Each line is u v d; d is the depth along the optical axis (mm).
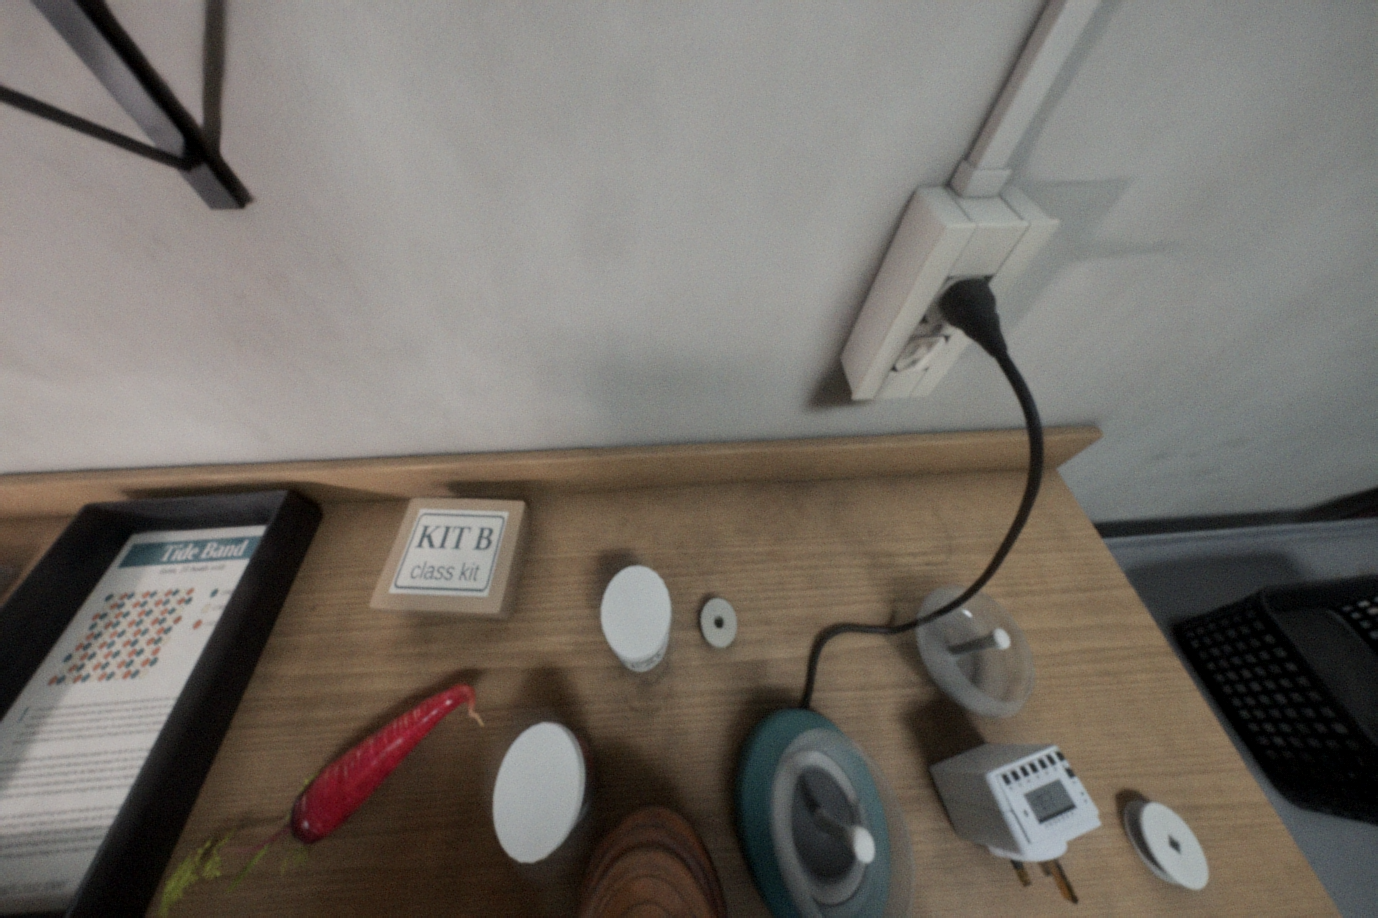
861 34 175
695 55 178
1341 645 462
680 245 246
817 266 262
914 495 445
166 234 226
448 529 382
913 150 212
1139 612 378
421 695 344
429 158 203
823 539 418
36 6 153
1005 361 199
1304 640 465
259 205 217
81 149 193
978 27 175
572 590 391
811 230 243
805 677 350
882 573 399
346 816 283
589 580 396
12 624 338
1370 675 446
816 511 435
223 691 329
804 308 287
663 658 359
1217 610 434
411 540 376
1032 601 384
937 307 239
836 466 433
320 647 364
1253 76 194
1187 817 301
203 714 314
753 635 369
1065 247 260
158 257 236
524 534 398
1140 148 216
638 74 182
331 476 400
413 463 396
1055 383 366
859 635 368
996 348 205
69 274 241
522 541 393
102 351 286
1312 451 492
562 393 344
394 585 354
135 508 394
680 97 189
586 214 229
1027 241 209
